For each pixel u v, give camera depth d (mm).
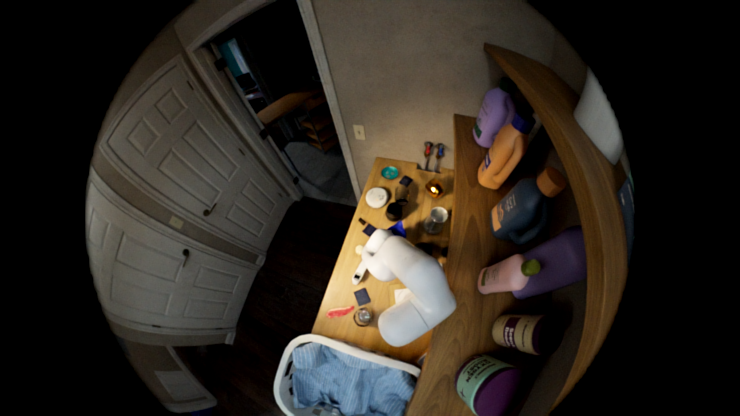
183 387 922
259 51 1724
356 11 425
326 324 738
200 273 1210
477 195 499
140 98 420
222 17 391
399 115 840
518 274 245
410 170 1081
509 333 255
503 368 199
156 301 771
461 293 382
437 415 246
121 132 377
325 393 495
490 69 467
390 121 892
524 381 160
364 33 509
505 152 369
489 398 167
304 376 521
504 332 272
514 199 333
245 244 1694
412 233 888
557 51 199
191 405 714
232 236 1515
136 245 642
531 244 397
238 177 1462
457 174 546
